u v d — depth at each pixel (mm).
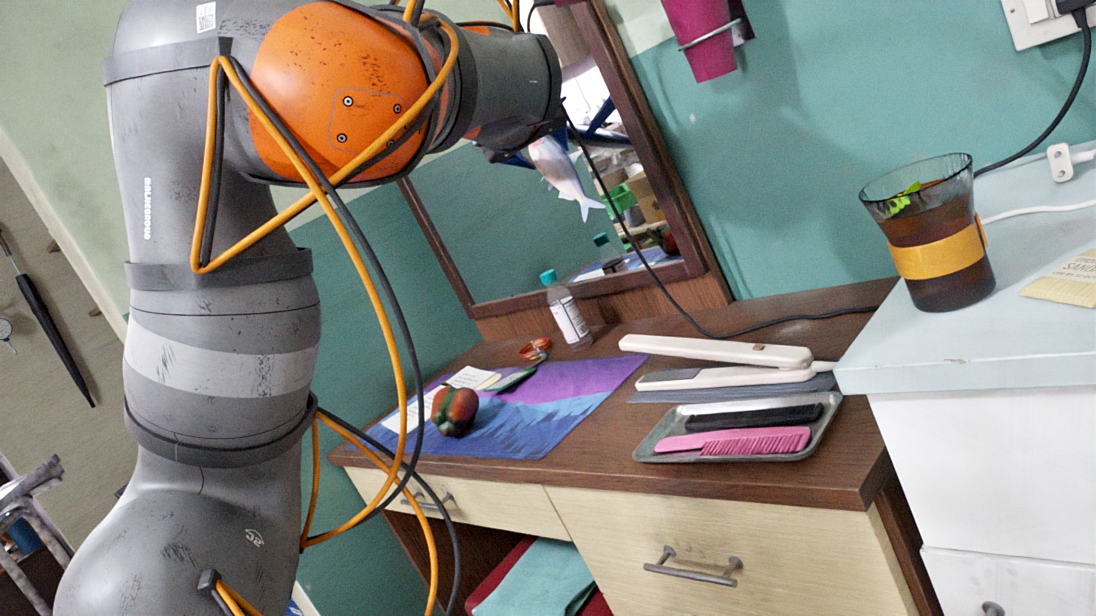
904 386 559
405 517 1544
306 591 1419
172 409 518
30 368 2942
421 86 510
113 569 538
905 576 698
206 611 541
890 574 683
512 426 1143
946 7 824
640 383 1024
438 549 1584
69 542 2958
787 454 711
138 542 551
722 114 1070
